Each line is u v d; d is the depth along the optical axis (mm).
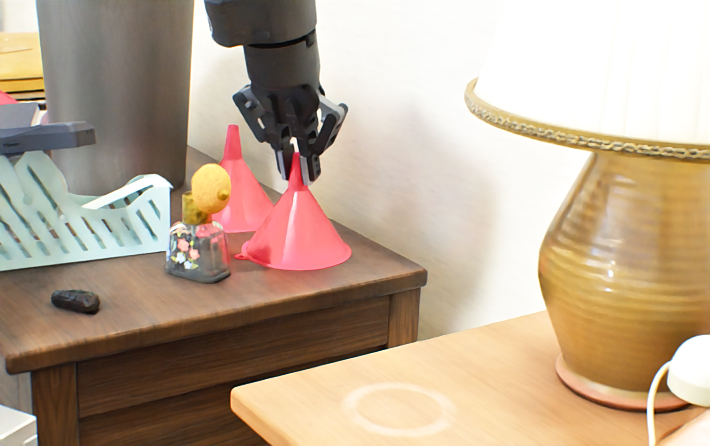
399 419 781
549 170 1138
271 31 1061
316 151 1147
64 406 1003
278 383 827
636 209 759
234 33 1063
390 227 1392
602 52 682
